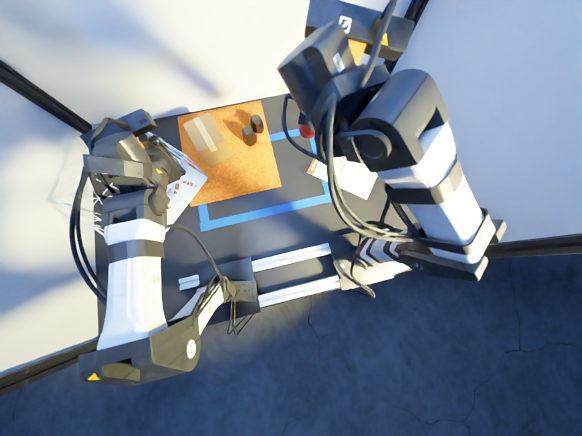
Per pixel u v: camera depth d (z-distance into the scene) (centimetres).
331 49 16.9
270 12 61.6
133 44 61.1
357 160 20.7
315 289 69.9
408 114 16.6
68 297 63.5
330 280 70.6
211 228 78.1
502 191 57.4
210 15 58.9
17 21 51.0
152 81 72.7
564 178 44.7
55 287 60.7
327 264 75.7
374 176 82.7
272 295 69.4
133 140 32.1
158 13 55.8
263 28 65.2
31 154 62.7
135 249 28.5
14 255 53.3
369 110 17.5
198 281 70.2
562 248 44.9
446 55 64.1
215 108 89.4
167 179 40.5
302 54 17.6
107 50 61.0
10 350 48.6
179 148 85.2
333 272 75.1
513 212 56.0
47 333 56.3
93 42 58.5
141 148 33.7
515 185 54.0
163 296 72.8
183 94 80.3
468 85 59.8
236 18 61.0
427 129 20.2
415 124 17.1
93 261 74.3
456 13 58.4
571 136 42.3
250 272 70.3
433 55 68.5
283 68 18.9
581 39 38.2
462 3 56.3
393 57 24.5
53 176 67.5
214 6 57.2
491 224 25.5
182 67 70.6
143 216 29.9
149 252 30.0
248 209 79.9
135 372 28.0
